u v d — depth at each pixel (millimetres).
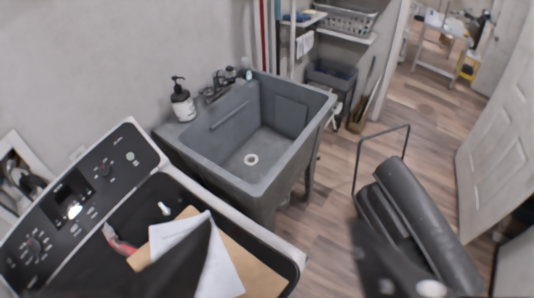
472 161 1405
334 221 1474
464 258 765
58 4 370
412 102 2346
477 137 1390
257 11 1099
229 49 1067
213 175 810
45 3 335
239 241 479
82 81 547
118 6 534
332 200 1584
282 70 1601
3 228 387
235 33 1048
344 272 1235
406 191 1068
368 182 1667
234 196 866
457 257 781
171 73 847
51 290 348
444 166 1715
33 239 369
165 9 683
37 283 345
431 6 4842
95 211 506
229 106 1043
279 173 722
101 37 539
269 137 1286
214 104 966
